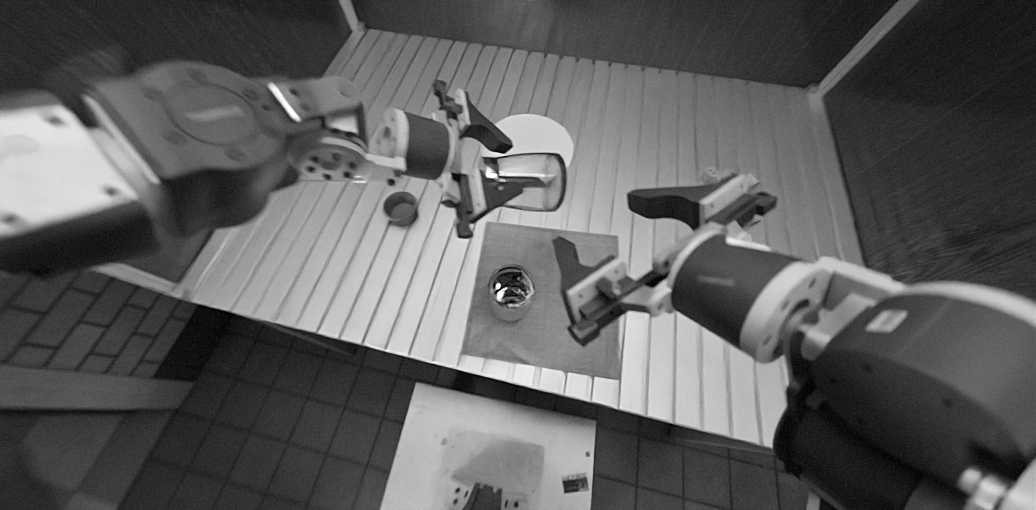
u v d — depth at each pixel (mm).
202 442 1208
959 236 510
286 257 683
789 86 916
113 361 1039
